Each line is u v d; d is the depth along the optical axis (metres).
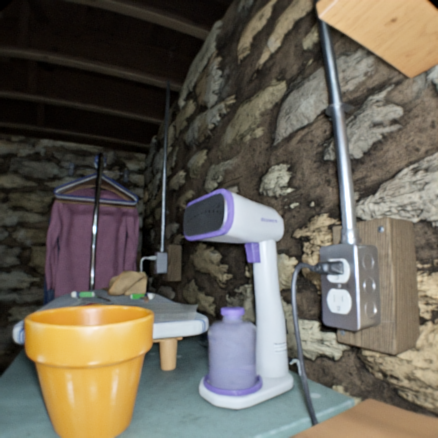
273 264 0.419
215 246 0.931
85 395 0.234
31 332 0.234
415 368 0.310
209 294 0.954
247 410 0.320
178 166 1.422
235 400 0.322
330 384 0.450
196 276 1.068
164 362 0.463
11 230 1.845
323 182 0.509
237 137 0.804
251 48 0.804
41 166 1.978
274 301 0.411
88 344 0.230
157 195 1.789
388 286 0.308
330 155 0.491
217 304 0.903
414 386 0.306
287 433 0.279
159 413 0.311
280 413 0.310
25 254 1.861
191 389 0.383
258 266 0.421
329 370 0.466
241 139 0.795
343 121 0.361
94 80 1.657
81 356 0.227
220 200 0.341
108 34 1.318
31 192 1.921
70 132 1.937
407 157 0.369
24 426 0.248
